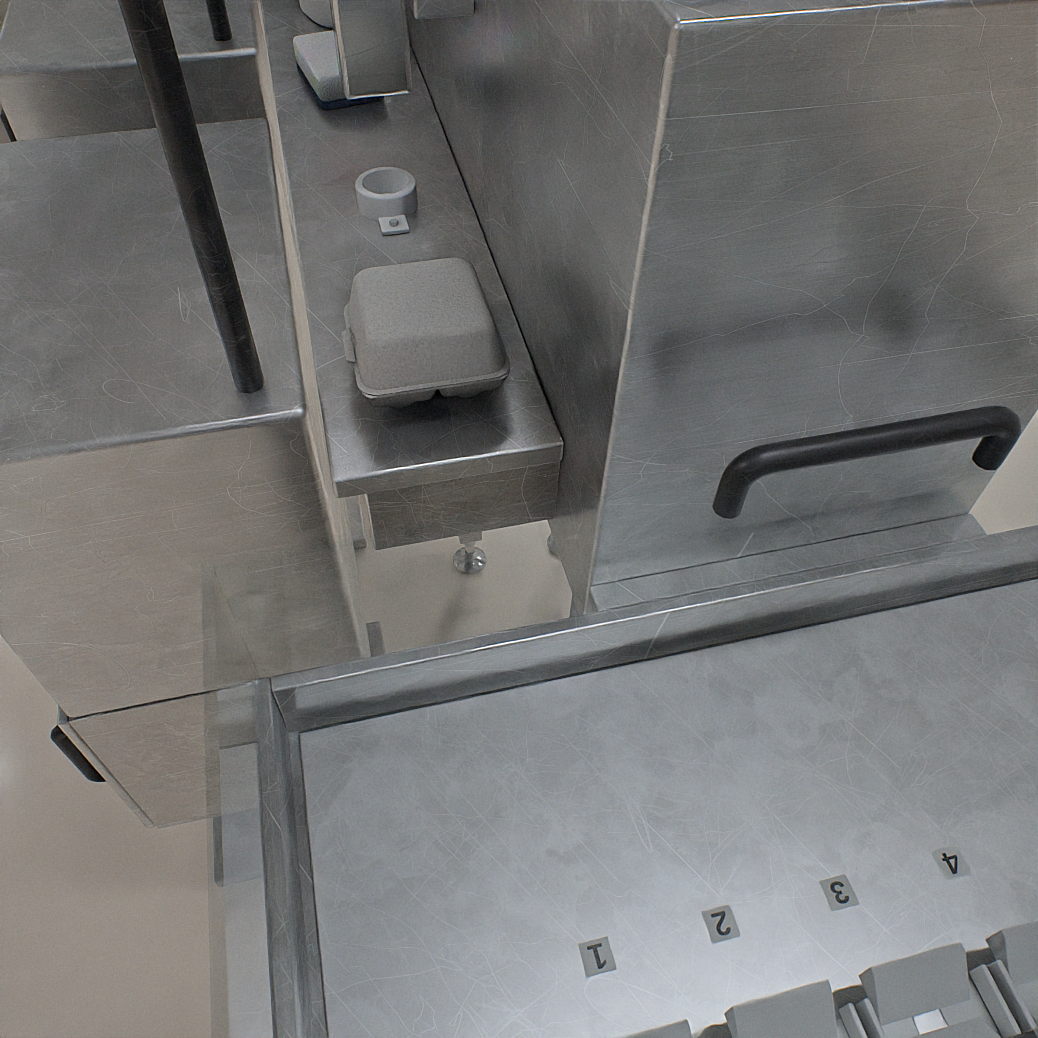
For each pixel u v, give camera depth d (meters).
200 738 0.970
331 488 0.851
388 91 0.686
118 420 0.634
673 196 0.379
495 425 0.610
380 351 0.562
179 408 0.643
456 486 0.616
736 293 0.431
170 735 0.950
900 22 0.343
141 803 1.056
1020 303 0.487
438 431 0.606
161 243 0.774
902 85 0.364
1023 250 0.456
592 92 0.423
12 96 0.998
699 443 0.514
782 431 0.524
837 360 0.487
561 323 0.555
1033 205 0.433
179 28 1.053
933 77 0.365
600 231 0.448
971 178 0.411
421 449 0.594
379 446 0.596
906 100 0.370
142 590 0.753
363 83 0.677
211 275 0.574
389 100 0.907
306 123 0.873
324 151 0.840
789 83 0.351
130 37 0.464
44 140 0.881
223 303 0.591
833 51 0.345
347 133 0.862
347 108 0.894
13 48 1.010
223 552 0.741
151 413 0.639
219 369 0.671
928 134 0.386
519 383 0.638
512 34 0.551
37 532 0.672
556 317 0.565
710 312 0.436
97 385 0.657
